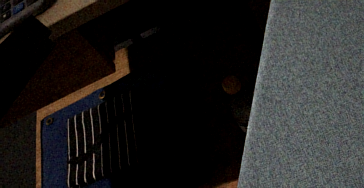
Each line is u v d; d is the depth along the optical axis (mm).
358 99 302
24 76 78
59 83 715
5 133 1764
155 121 1159
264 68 338
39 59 85
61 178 1174
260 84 333
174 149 1103
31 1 634
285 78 327
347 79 311
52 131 1260
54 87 718
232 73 1237
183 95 1183
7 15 639
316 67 323
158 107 1177
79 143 1190
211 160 1138
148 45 1386
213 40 1311
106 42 726
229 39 1294
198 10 1715
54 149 1227
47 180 1189
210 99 1221
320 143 297
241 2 1344
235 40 1285
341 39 327
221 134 1162
